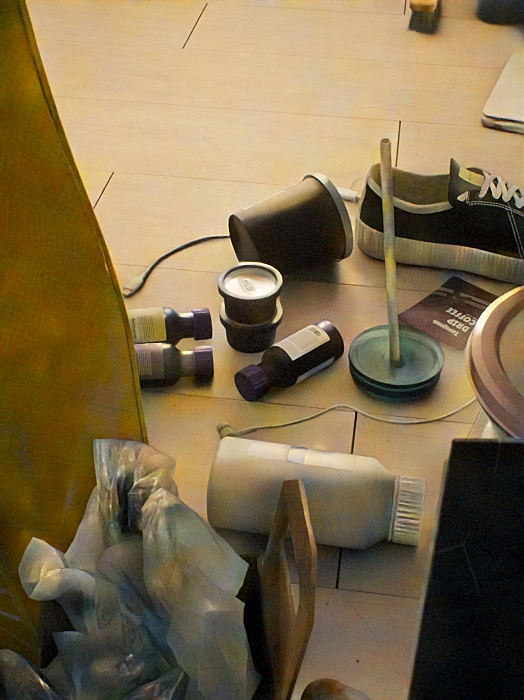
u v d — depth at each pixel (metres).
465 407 0.838
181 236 1.042
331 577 0.699
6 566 0.563
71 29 1.483
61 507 0.595
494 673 0.298
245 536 0.728
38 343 0.553
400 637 0.661
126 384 0.635
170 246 1.027
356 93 1.317
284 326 0.923
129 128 1.234
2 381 0.540
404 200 1.026
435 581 0.270
